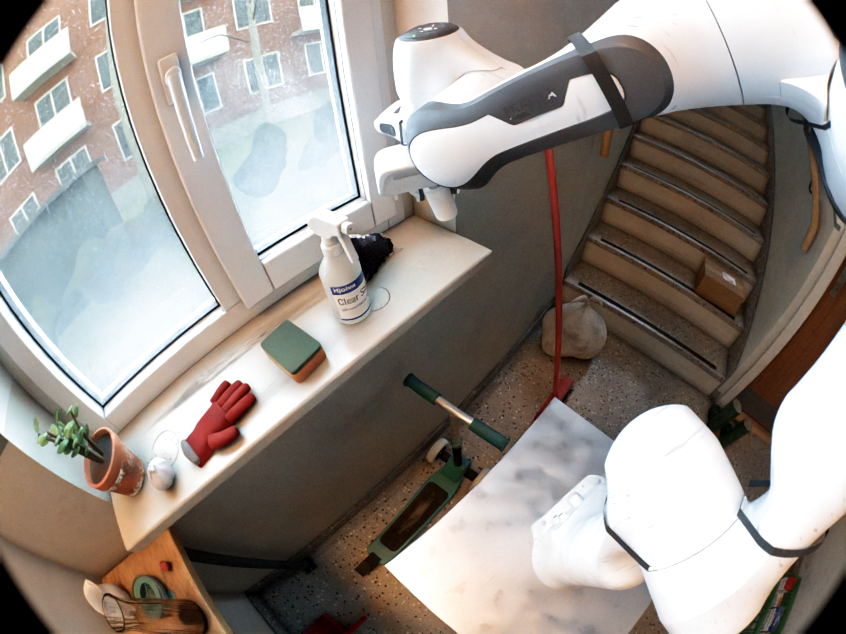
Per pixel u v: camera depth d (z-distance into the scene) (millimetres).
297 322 522
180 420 391
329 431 682
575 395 1382
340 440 738
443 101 240
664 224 1447
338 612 788
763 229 1114
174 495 303
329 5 317
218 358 476
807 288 562
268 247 507
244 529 593
